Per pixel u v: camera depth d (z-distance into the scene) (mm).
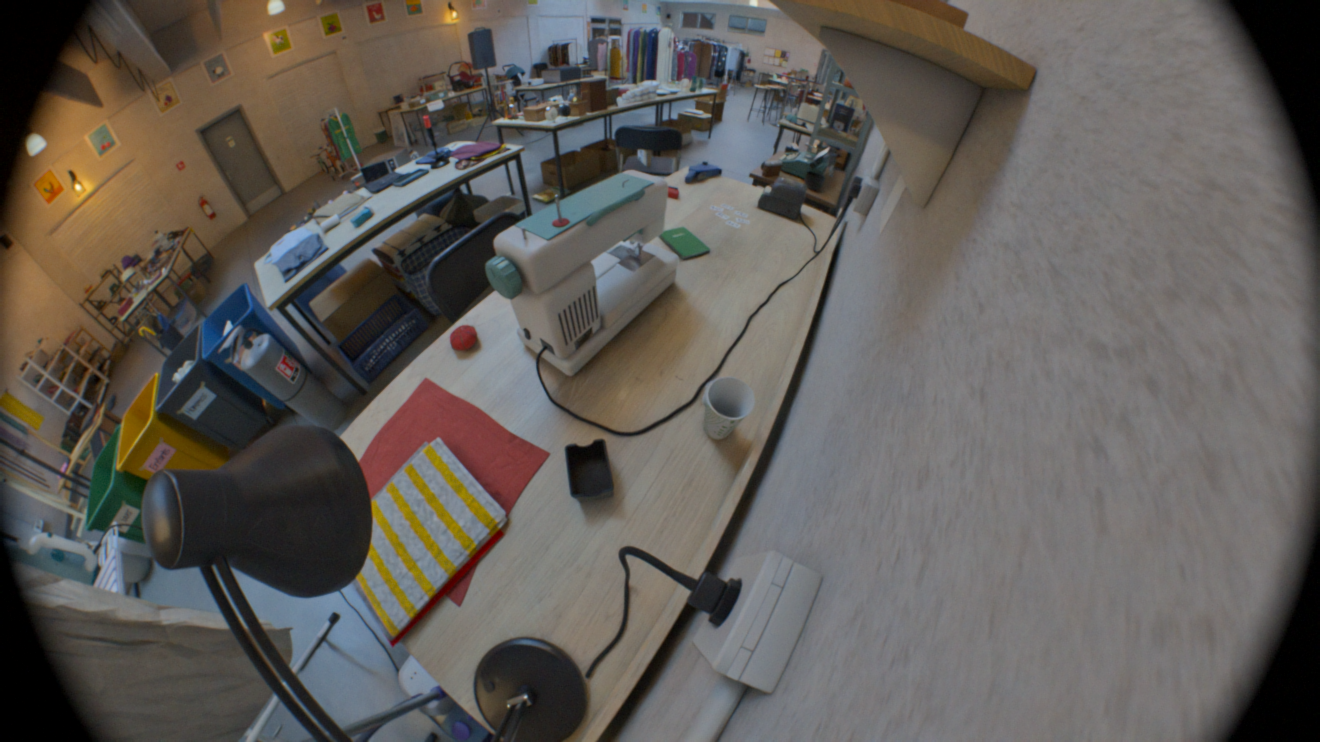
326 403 1159
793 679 121
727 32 9731
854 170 1964
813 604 156
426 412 559
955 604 68
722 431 531
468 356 647
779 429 630
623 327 702
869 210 641
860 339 350
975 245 146
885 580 111
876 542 136
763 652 139
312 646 594
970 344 128
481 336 682
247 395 1001
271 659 63
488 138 4122
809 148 1835
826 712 84
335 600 786
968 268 150
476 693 287
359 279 1437
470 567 406
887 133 235
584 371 643
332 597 789
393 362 1512
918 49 141
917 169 241
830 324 605
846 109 1830
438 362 632
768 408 590
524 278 450
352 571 145
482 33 2461
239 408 918
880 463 177
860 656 93
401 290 1796
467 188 2052
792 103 8681
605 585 419
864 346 323
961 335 140
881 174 635
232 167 2539
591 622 385
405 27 3868
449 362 634
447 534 413
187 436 647
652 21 9799
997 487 77
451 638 339
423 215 1792
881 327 290
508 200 1932
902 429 169
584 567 432
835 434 291
